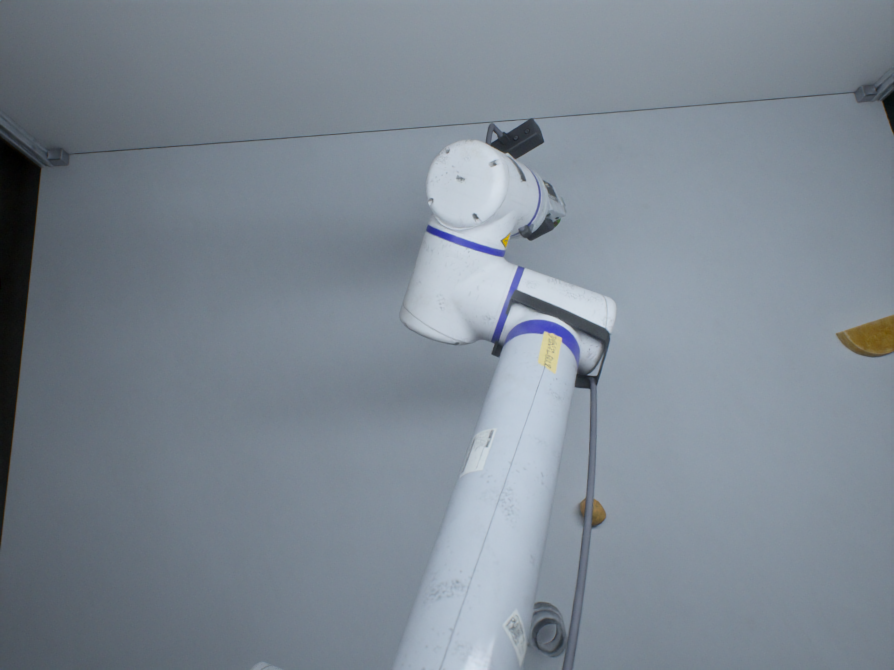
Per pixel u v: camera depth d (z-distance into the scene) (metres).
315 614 1.057
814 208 1.289
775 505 1.118
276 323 1.204
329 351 1.189
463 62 1.143
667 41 1.144
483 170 0.644
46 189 1.280
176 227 1.259
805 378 1.185
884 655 1.050
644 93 1.295
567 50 1.140
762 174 1.311
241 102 1.193
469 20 1.042
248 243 1.251
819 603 1.072
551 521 1.105
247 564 1.078
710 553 1.093
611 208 1.284
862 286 1.241
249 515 1.101
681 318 1.217
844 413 1.167
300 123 1.277
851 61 1.262
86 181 1.287
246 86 1.149
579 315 0.671
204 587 1.067
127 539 1.088
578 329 0.654
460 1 0.999
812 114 1.355
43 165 1.287
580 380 0.712
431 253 0.688
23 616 1.051
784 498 1.121
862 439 1.154
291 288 1.225
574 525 1.103
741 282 1.240
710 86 1.295
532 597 0.433
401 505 1.109
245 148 1.314
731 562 1.089
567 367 0.611
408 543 1.091
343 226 1.265
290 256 1.244
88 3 0.933
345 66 1.122
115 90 1.126
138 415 1.150
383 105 1.245
